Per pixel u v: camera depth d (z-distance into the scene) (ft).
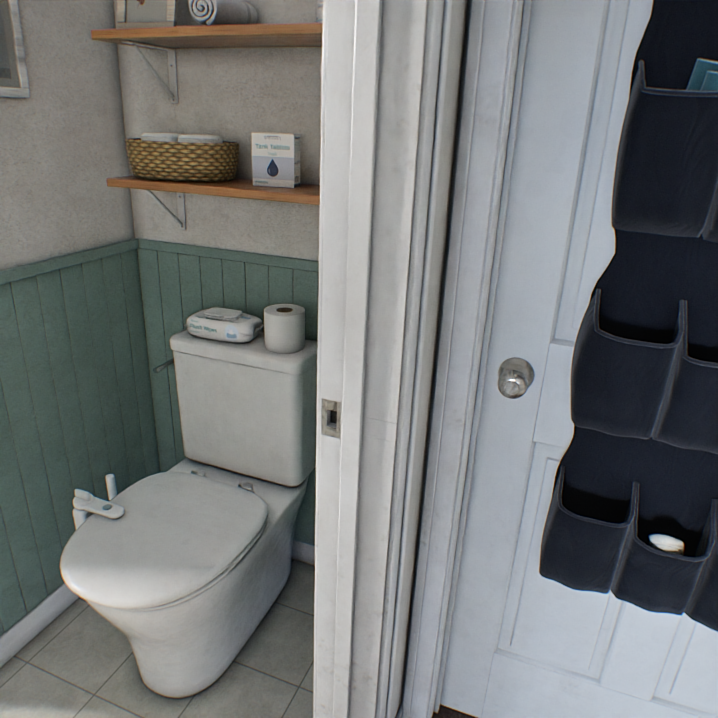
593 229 3.101
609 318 3.198
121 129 5.193
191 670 4.601
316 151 4.653
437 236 2.921
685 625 3.722
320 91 4.475
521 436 3.656
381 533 3.047
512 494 3.819
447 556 3.833
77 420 5.291
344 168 2.450
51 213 4.661
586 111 2.918
